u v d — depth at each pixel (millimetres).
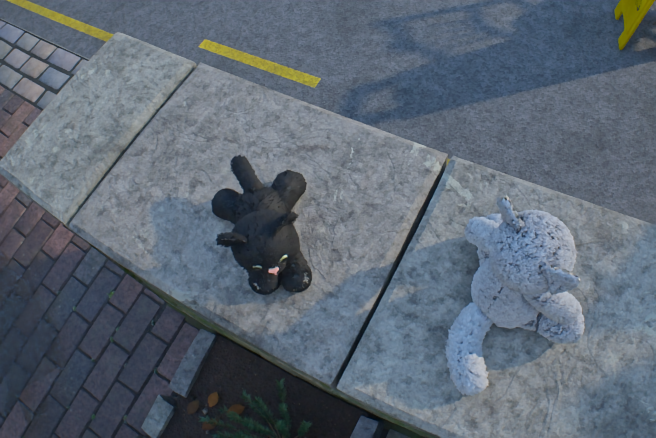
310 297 730
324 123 921
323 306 721
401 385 645
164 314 1628
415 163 862
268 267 674
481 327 658
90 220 817
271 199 754
